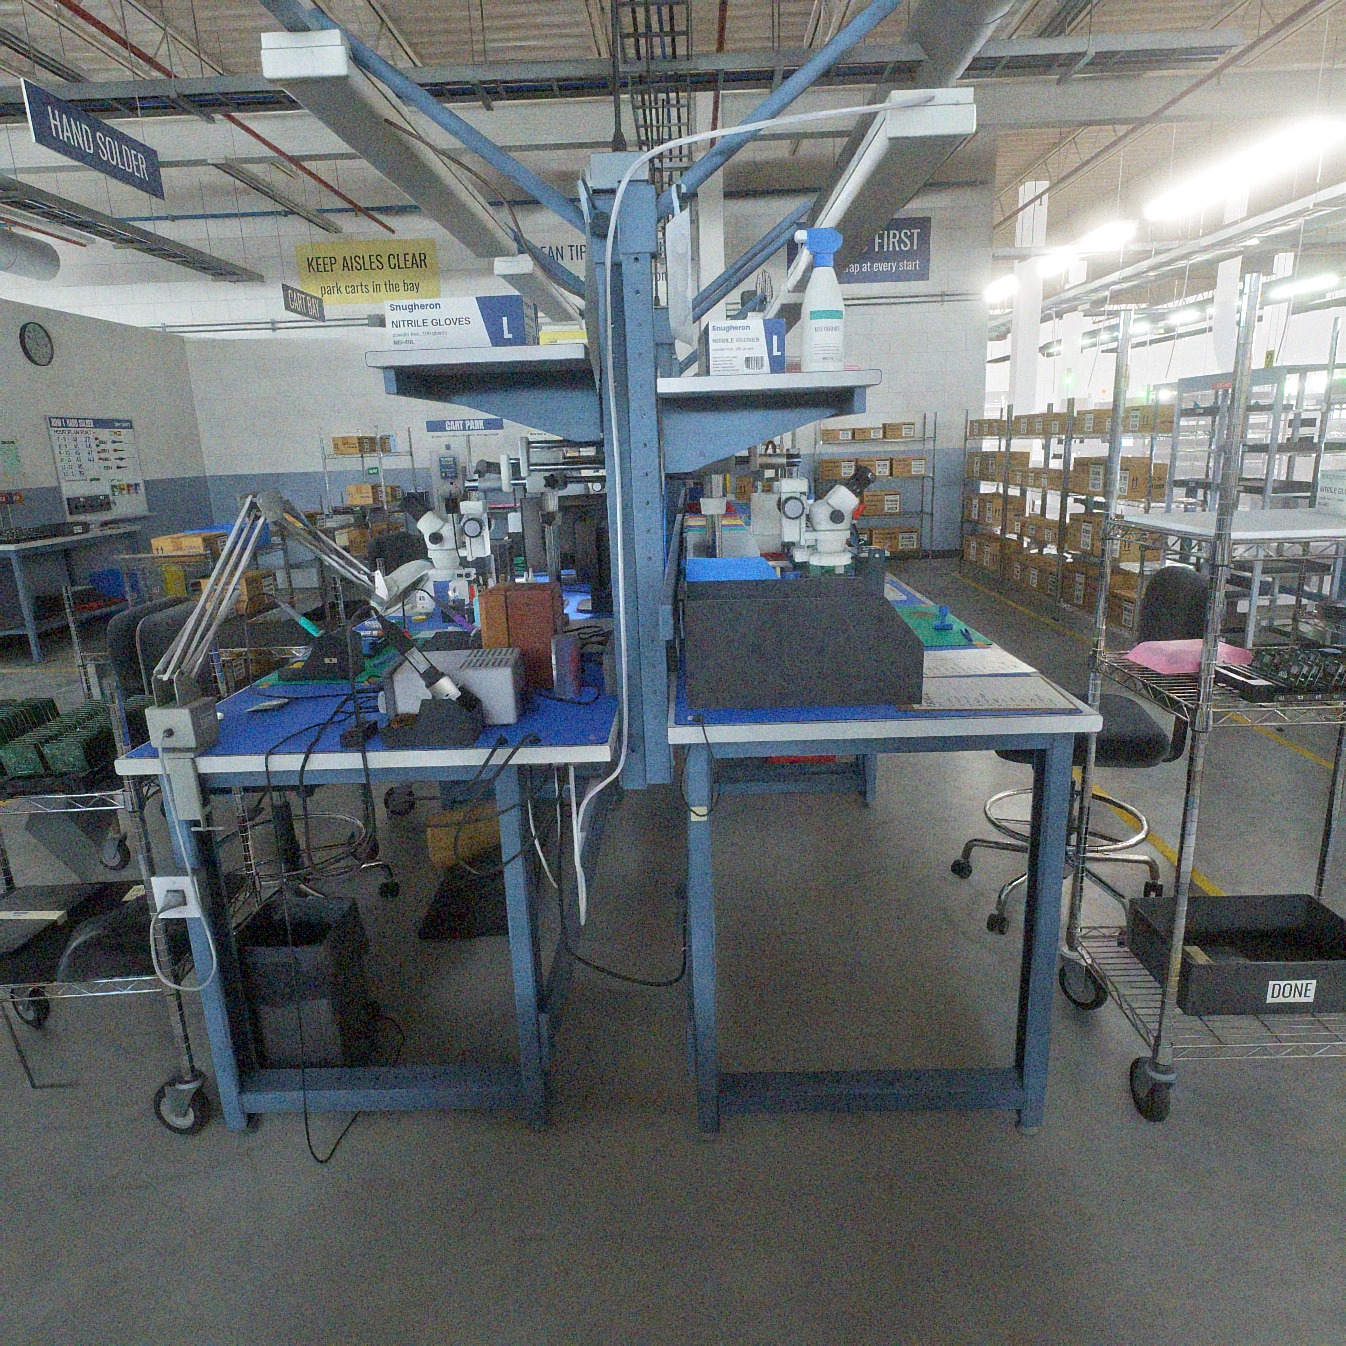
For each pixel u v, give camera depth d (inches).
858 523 401.91
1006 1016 87.56
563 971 80.25
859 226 81.78
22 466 290.94
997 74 196.21
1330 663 65.76
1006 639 244.57
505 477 92.16
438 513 94.69
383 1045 86.67
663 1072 81.54
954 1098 71.25
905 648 55.74
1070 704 63.67
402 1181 70.44
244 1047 76.28
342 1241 65.27
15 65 291.81
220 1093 73.42
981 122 279.43
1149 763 94.45
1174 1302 58.46
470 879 111.73
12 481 286.52
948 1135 73.02
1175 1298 58.73
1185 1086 77.45
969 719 62.16
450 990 95.09
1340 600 156.52
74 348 317.39
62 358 311.14
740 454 395.17
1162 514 75.96
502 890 104.37
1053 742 63.55
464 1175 70.80
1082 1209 65.66
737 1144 72.90
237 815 86.70
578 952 101.33
